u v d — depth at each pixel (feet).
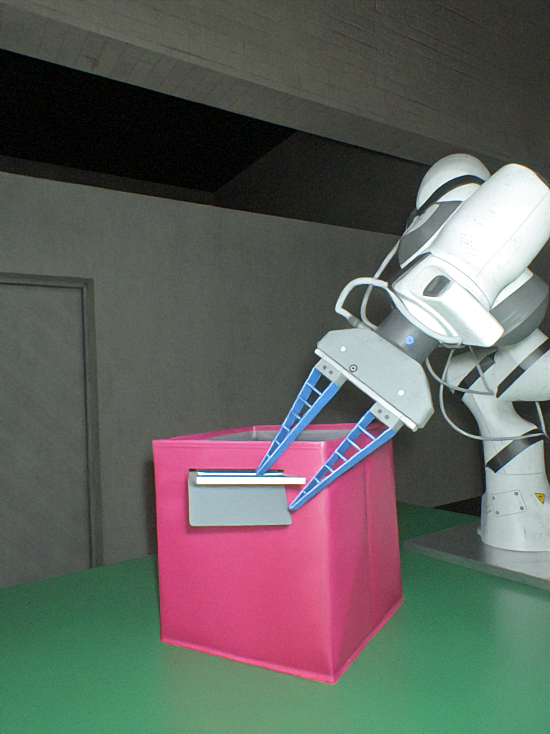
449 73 10.951
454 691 1.975
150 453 12.421
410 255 1.946
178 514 2.430
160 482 2.495
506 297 1.923
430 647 2.309
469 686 2.002
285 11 8.753
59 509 11.927
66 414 12.133
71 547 12.013
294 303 14.920
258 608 2.226
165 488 2.479
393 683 2.046
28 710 1.994
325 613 2.073
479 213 1.650
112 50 7.398
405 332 1.670
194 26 7.823
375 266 16.694
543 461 3.449
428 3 10.727
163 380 12.705
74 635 2.603
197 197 34.762
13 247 11.126
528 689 1.966
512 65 12.196
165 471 2.481
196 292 13.317
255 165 30.980
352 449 2.326
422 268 1.670
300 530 2.120
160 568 2.496
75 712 1.964
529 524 3.351
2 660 2.391
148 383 12.501
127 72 7.912
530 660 2.165
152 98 23.861
